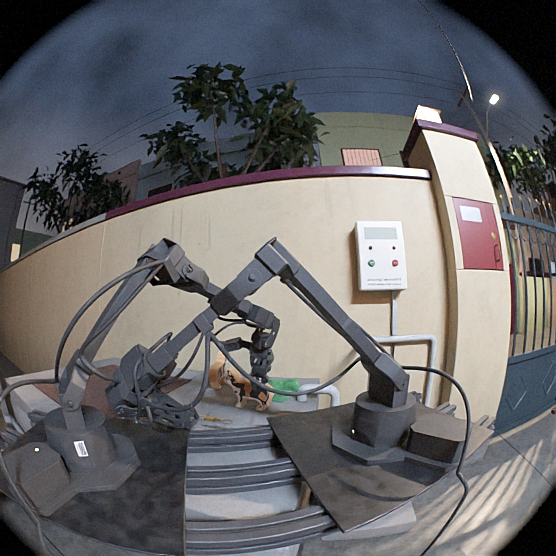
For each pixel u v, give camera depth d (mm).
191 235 1170
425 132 799
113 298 357
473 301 759
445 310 873
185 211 1185
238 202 1113
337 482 276
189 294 1163
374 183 959
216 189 1146
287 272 355
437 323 882
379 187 954
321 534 195
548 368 627
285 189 1059
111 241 1325
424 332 898
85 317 1383
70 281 1449
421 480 226
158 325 1208
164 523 178
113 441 338
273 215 1071
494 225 720
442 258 879
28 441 222
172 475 289
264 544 180
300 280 363
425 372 888
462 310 774
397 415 340
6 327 2077
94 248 1372
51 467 156
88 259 1387
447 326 868
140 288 337
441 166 789
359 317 973
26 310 1748
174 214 1202
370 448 345
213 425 573
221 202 1135
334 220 1005
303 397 742
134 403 325
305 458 355
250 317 575
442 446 250
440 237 881
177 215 1196
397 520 487
